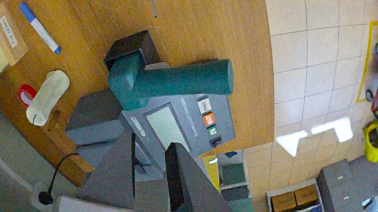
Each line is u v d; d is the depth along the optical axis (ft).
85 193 0.182
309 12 3.530
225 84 0.739
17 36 0.996
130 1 0.971
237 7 0.987
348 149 6.985
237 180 6.162
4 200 1.053
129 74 0.856
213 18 1.037
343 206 6.042
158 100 1.130
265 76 1.273
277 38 4.036
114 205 0.187
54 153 1.747
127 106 0.957
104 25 1.056
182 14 1.026
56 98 1.169
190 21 1.052
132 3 0.979
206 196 0.250
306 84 4.808
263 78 1.284
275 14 3.674
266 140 1.702
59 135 1.709
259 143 1.727
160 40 1.129
